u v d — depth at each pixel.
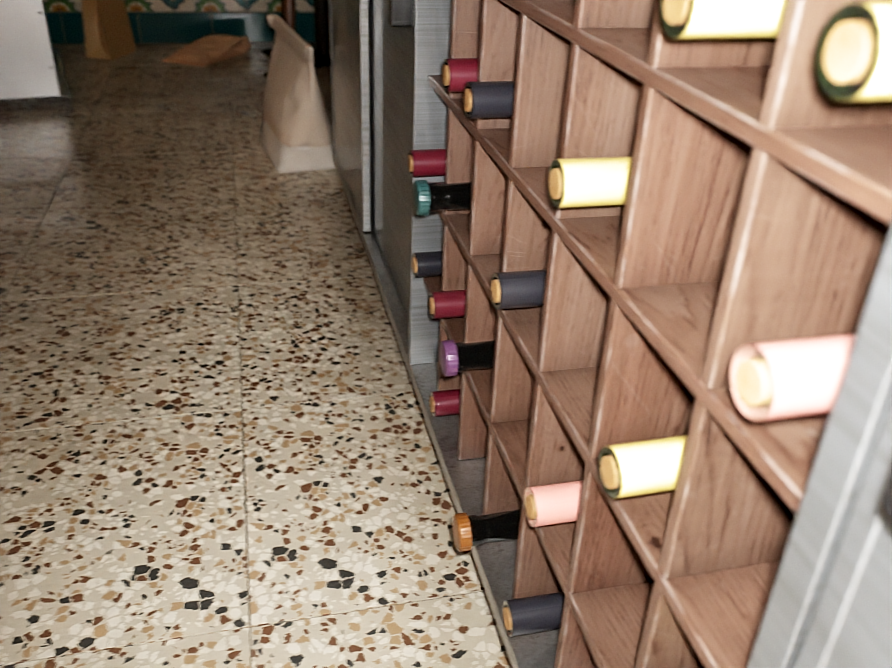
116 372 1.277
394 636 0.868
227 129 2.374
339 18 1.564
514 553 0.815
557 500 0.615
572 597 0.602
